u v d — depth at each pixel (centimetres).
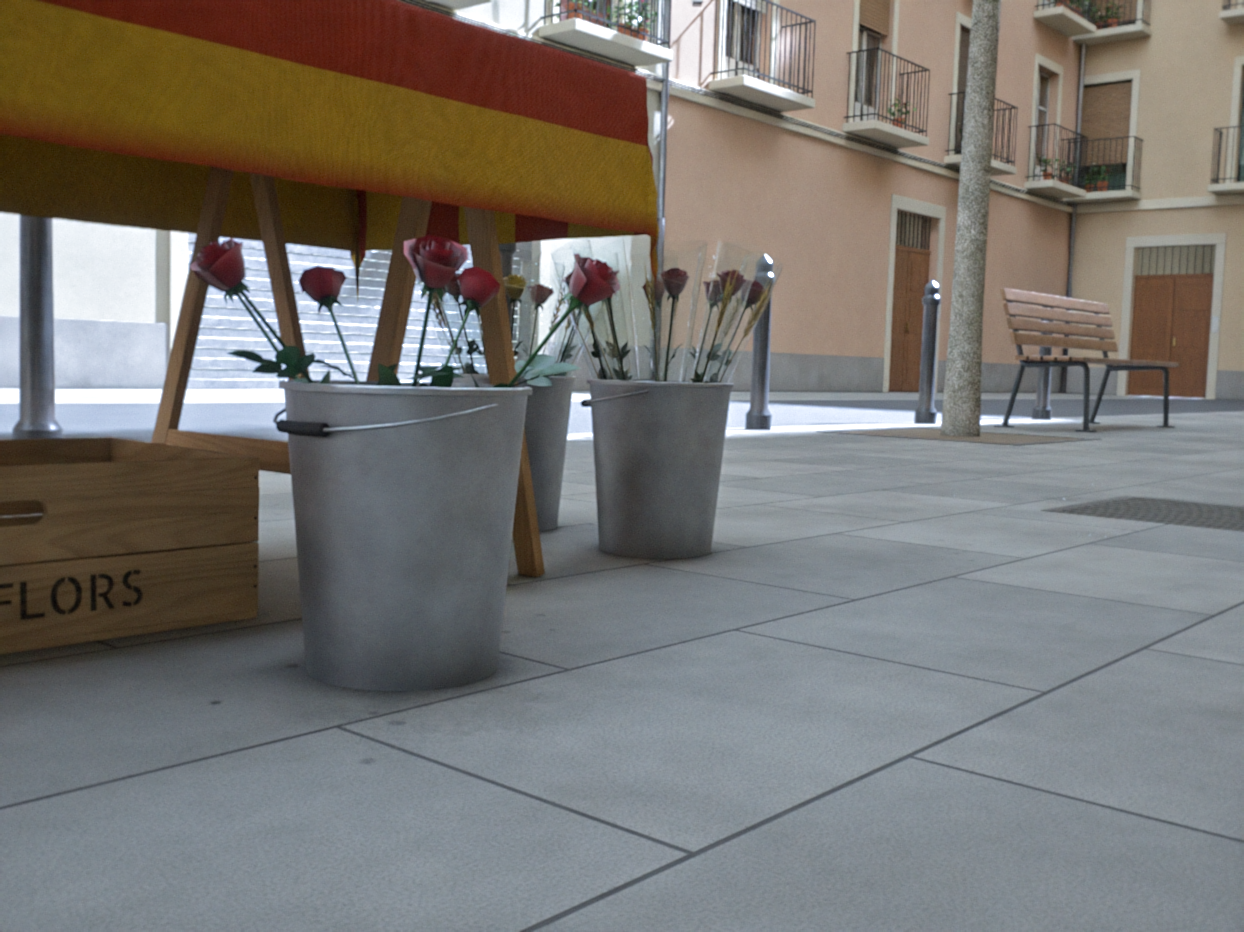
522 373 135.0
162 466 142.4
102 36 123.2
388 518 118.4
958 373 646.9
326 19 142.8
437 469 118.6
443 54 156.1
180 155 129.8
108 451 177.1
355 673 121.4
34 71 118.1
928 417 794.1
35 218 362.0
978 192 639.1
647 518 208.5
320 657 123.6
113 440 176.1
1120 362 779.1
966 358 645.2
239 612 151.1
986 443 589.9
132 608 141.0
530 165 168.1
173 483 143.5
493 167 163.7
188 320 197.7
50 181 190.8
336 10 143.7
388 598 119.7
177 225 207.0
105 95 123.9
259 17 136.1
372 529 118.6
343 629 121.2
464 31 158.5
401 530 118.7
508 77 164.7
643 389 205.2
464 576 122.2
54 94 119.8
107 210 198.5
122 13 124.6
